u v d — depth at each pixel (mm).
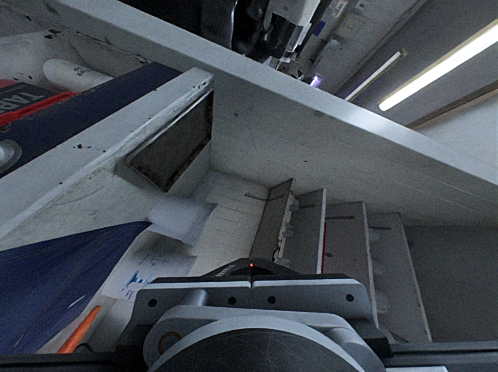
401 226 808
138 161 250
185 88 289
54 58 328
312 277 59
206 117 433
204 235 761
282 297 51
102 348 492
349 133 412
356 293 52
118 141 197
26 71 303
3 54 270
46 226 163
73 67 327
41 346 264
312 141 479
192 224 410
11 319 179
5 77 284
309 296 51
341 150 485
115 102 245
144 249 510
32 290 186
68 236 194
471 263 736
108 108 235
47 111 206
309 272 588
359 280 635
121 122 213
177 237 425
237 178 986
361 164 528
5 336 184
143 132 228
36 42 296
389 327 656
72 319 317
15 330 193
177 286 53
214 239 765
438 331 723
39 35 297
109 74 400
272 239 620
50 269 195
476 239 758
